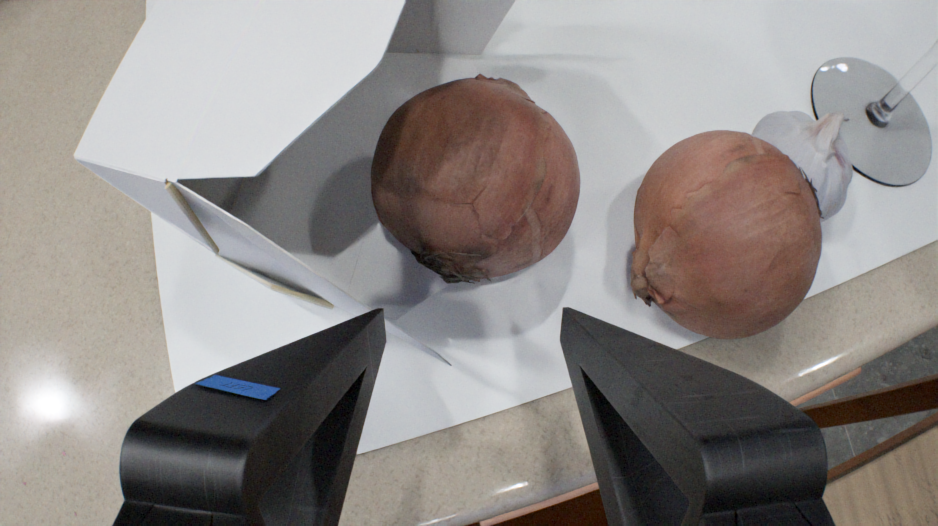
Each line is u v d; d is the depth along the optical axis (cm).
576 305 23.5
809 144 20.7
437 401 22.6
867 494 30.5
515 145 17.7
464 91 18.4
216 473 6.9
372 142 25.9
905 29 27.9
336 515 11.0
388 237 24.5
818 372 22.4
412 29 25.8
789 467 6.9
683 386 9.0
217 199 24.2
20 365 23.5
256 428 7.6
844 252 23.8
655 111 26.2
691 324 19.7
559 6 28.2
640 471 10.9
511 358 23.0
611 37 27.5
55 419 22.7
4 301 24.6
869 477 30.8
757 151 17.6
